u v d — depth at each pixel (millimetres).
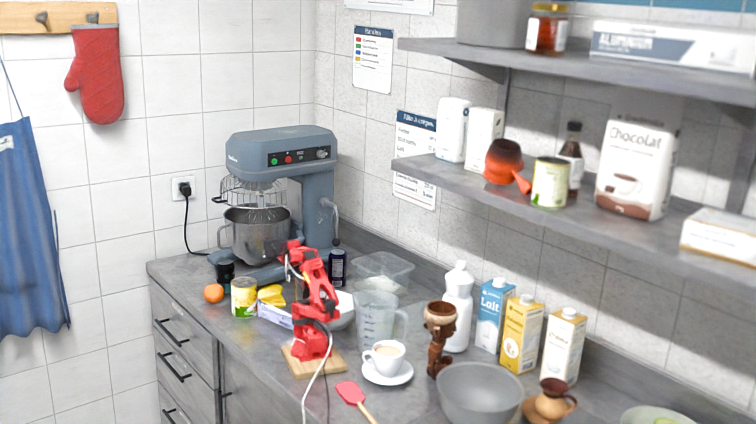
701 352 1481
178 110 2195
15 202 1907
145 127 2140
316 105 2525
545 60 1320
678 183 1455
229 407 1963
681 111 1295
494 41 1479
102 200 2118
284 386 1599
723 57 1159
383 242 2305
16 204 1910
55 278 2040
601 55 1336
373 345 1654
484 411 1535
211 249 2386
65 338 2169
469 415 1405
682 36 1206
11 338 2055
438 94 1998
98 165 2077
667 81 1131
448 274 1738
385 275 2243
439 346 1620
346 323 1854
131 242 2223
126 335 2310
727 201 1366
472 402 1565
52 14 1850
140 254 2256
